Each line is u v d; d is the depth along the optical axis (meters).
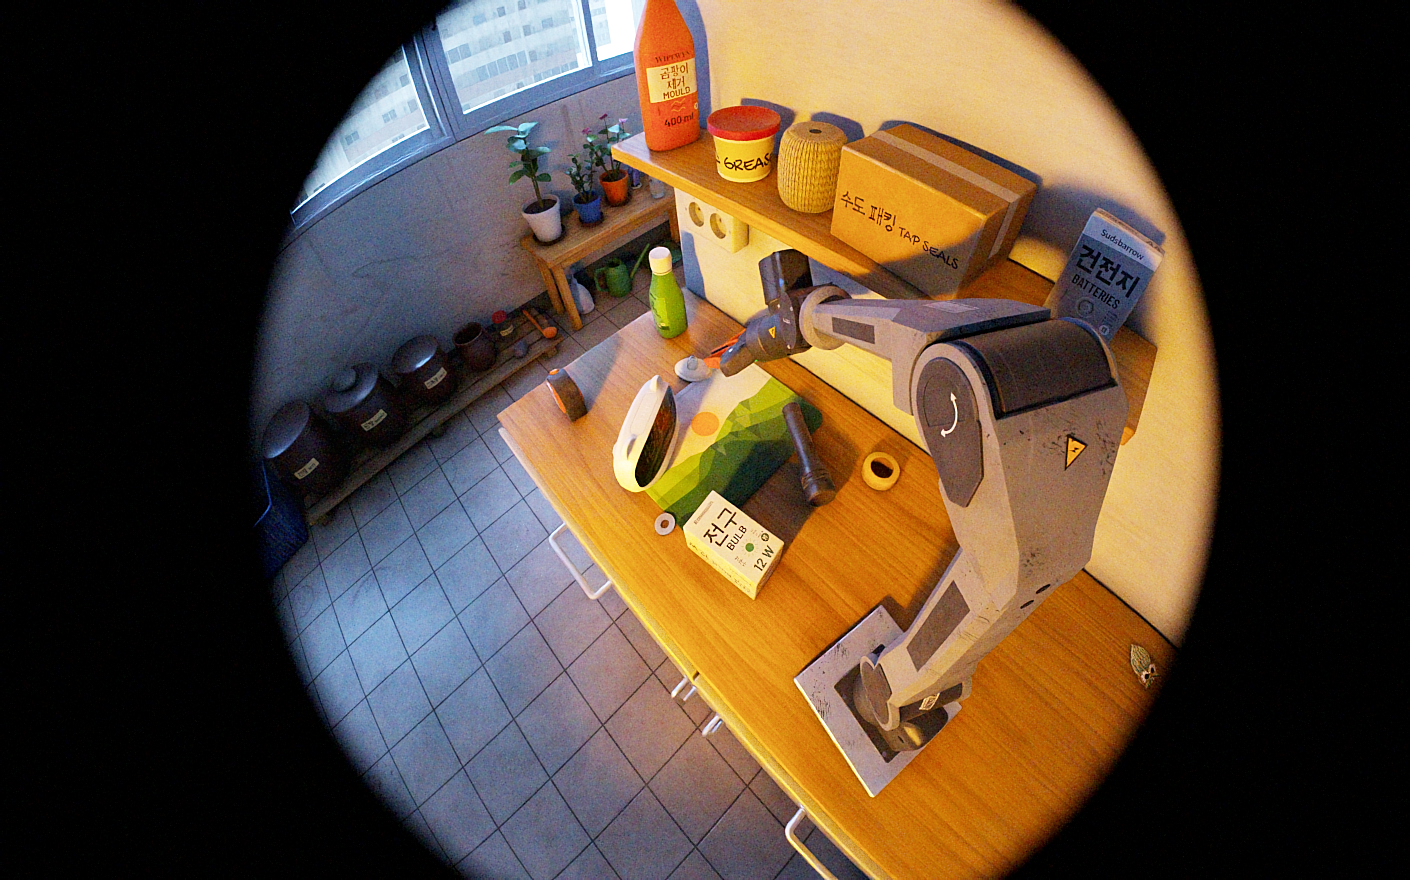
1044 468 0.174
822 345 0.411
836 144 0.413
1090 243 0.307
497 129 1.517
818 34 0.423
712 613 0.544
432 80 1.307
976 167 0.351
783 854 1.005
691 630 0.533
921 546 0.584
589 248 1.933
